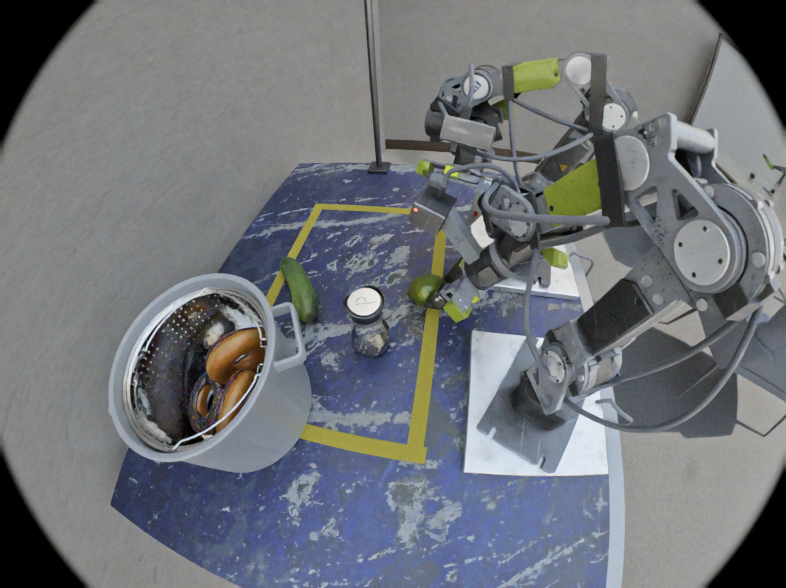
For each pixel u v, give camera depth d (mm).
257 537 287
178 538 269
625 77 1501
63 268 269
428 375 432
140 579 310
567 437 336
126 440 205
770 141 1109
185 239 539
